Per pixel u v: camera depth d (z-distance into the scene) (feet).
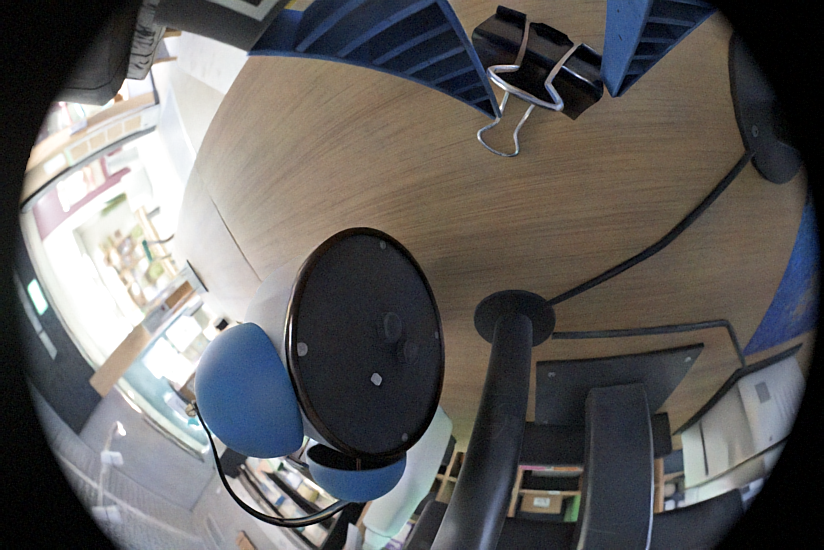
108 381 2.580
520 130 0.292
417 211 0.450
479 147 0.334
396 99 0.324
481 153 0.339
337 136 0.401
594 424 0.443
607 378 0.498
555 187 0.324
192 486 4.607
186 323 6.936
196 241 1.068
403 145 0.375
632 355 0.432
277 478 5.410
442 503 0.562
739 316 0.210
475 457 0.279
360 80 0.316
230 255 0.920
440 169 0.381
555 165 0.303
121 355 3.321
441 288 0.549
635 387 0.447
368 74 0.305
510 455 0.267
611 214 0.303
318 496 4.490
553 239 0.378
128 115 2.863
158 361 5.405
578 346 0.498
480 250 0.451
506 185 0.356
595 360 0.487
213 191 0.675
